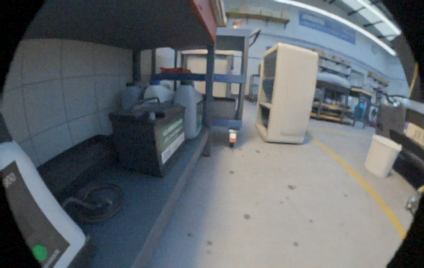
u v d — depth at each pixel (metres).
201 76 0.902
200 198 0.593
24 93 0.197
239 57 4.632
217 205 0.560
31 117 0.248
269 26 4.017
